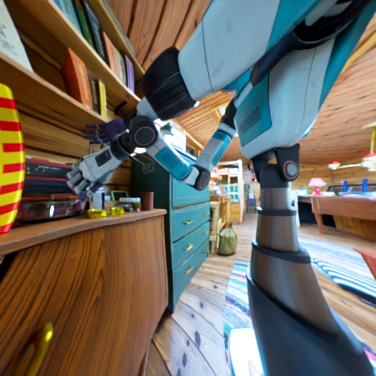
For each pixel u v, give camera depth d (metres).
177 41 0.747
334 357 0.234
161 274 0.528
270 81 0.251
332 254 1.376
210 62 0.165
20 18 0.483
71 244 0.244
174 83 0.169
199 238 1.094
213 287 0.825
